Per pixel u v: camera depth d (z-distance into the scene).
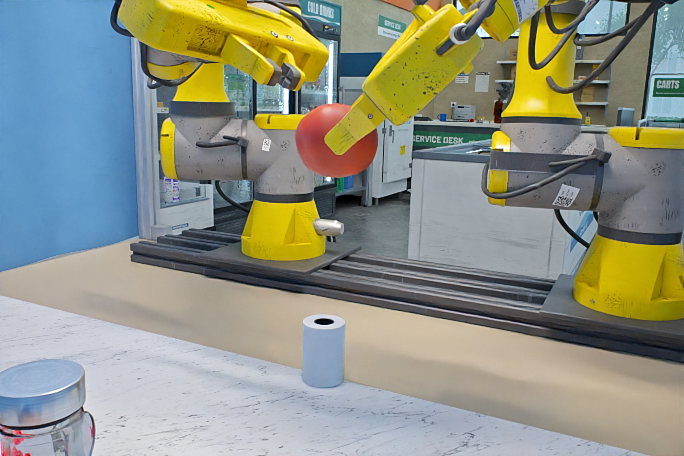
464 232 3.314
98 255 1.020
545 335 0.703
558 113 0.670
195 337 0.679
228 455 0.451
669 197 0.658
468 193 3.268
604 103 8.593
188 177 0.883
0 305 0.759
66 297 0.803
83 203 1.041
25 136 0.929
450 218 3.338
